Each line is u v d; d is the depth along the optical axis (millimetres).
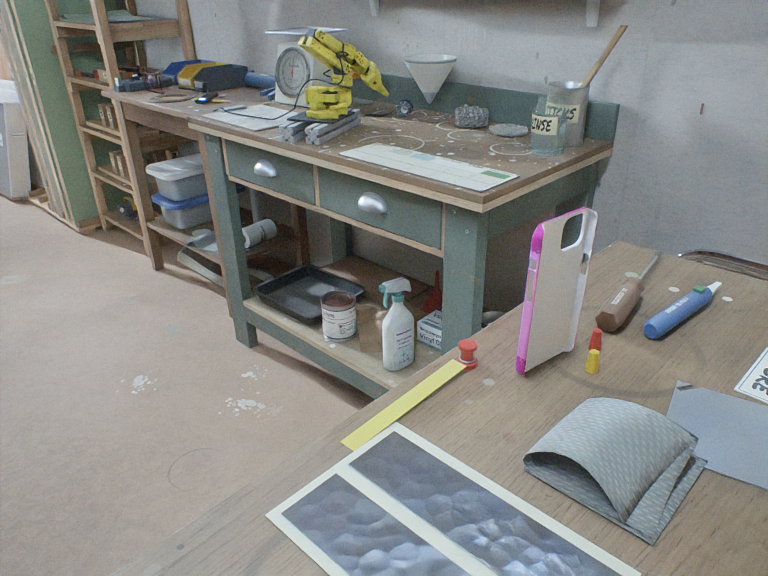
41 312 2434
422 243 1370
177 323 2341
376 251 2321
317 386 1972
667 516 401
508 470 443
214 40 2585
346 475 439
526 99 1624
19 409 1890
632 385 530
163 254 2920
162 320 2363
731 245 1409
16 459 1694
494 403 511
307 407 1877
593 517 404
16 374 2057
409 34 1848
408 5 1813
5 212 3475
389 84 1947
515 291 1910
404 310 1640
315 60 1873
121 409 1882
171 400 1918
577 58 1510
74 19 2669
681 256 906
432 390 519
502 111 1688
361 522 400
